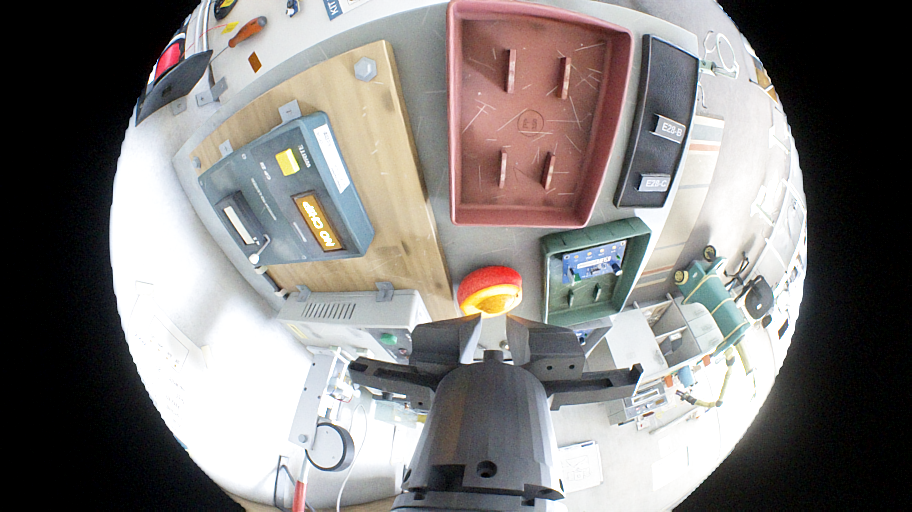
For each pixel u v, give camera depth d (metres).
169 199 0.153
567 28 0.100
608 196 0.179
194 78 0.125
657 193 0.164
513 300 0.228
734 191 0.990
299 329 0.229
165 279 0.140
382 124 0.132
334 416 0.421
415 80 0.129
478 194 0.180
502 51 0.114
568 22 0.095
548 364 0.099
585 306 0.281
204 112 0.194
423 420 0.764
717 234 1.265
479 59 0.118
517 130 0.147
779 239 1.015
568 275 0.212
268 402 0.264
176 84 0.094
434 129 0.151
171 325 0.133
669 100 0.113
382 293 0.232
